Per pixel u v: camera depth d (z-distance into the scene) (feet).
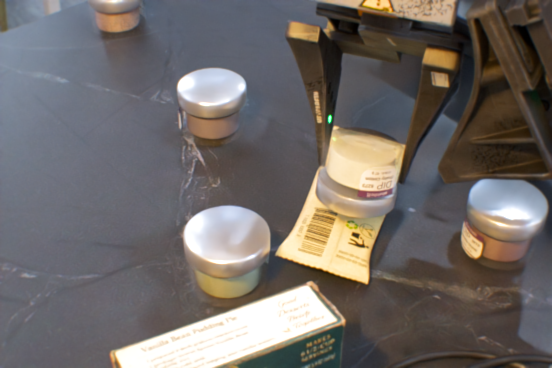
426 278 1.818
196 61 2.513
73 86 2.396
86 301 1.743
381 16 1.557
